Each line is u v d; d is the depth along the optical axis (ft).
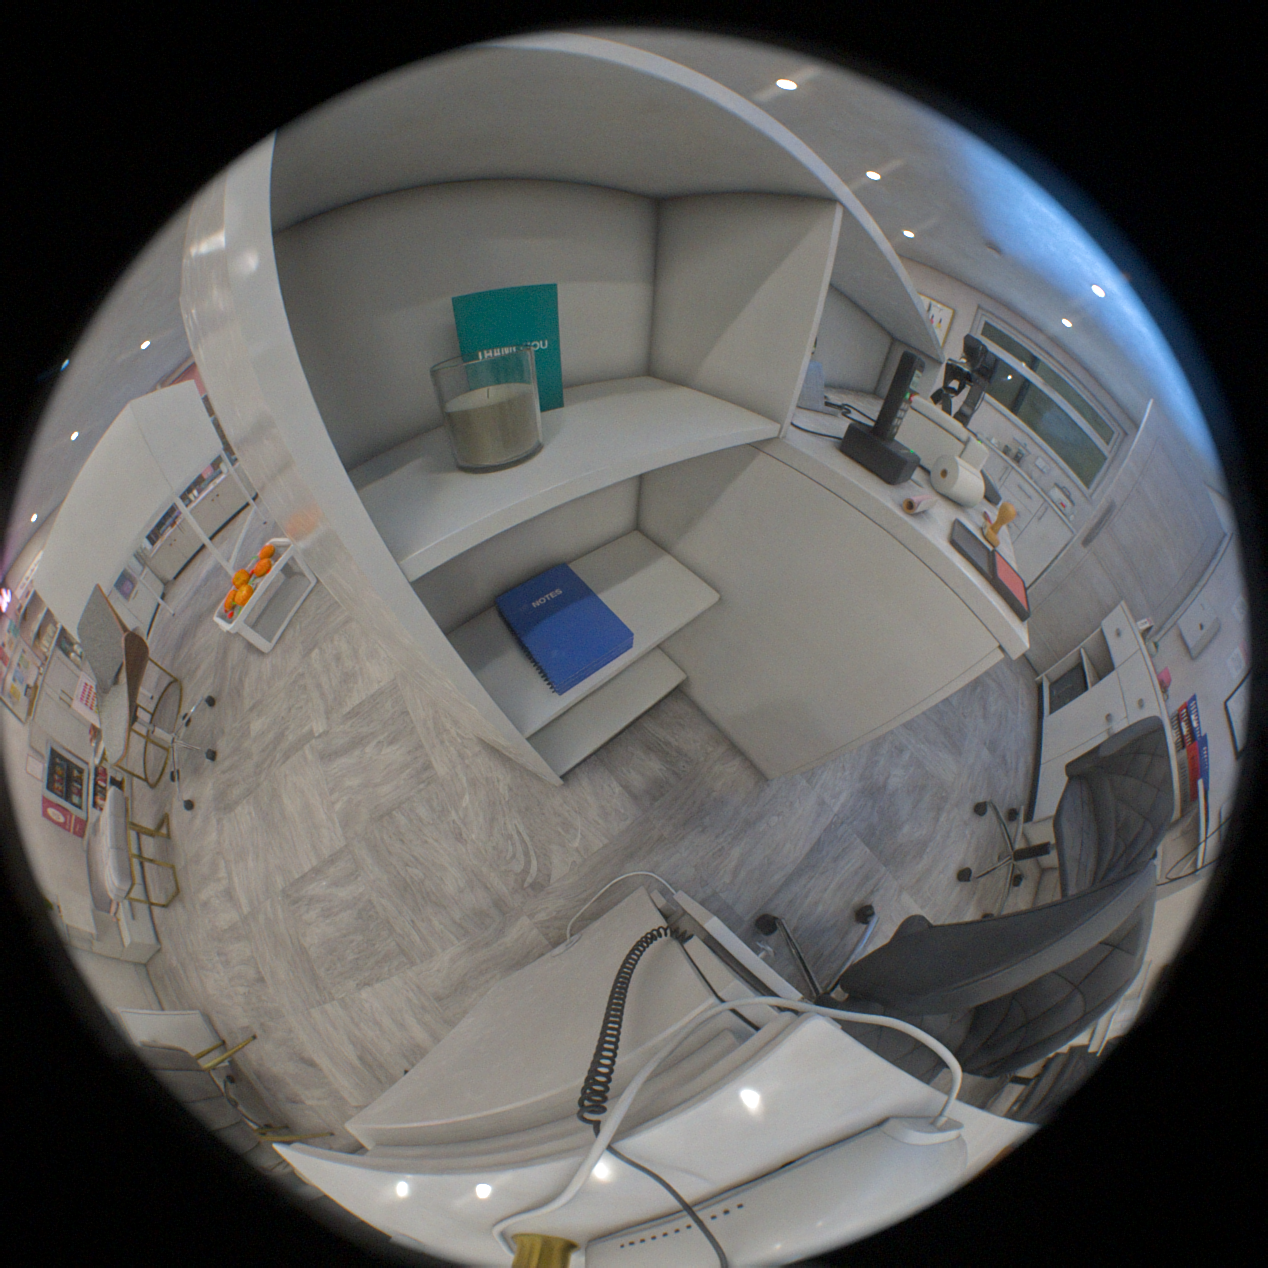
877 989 0.639
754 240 0.486
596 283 0.803
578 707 2.772
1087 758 0.881
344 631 3.503
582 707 2.774
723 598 1.996
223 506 5.477
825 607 1.404
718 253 0.614
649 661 3.027
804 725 1.977
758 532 1.493
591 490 0.761
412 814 2.468
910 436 1.214
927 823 2.391
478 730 2.041
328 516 0.370
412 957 1.744
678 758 2.879
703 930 0.989
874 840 2.382
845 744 1.725
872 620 1.212
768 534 1.450
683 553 2.058
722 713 2.807
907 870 2.156
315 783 2.462
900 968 0.656
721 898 2.224
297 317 0.285
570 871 2.340
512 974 1.678
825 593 1.363
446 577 1.525
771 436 1.071
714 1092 0.168
